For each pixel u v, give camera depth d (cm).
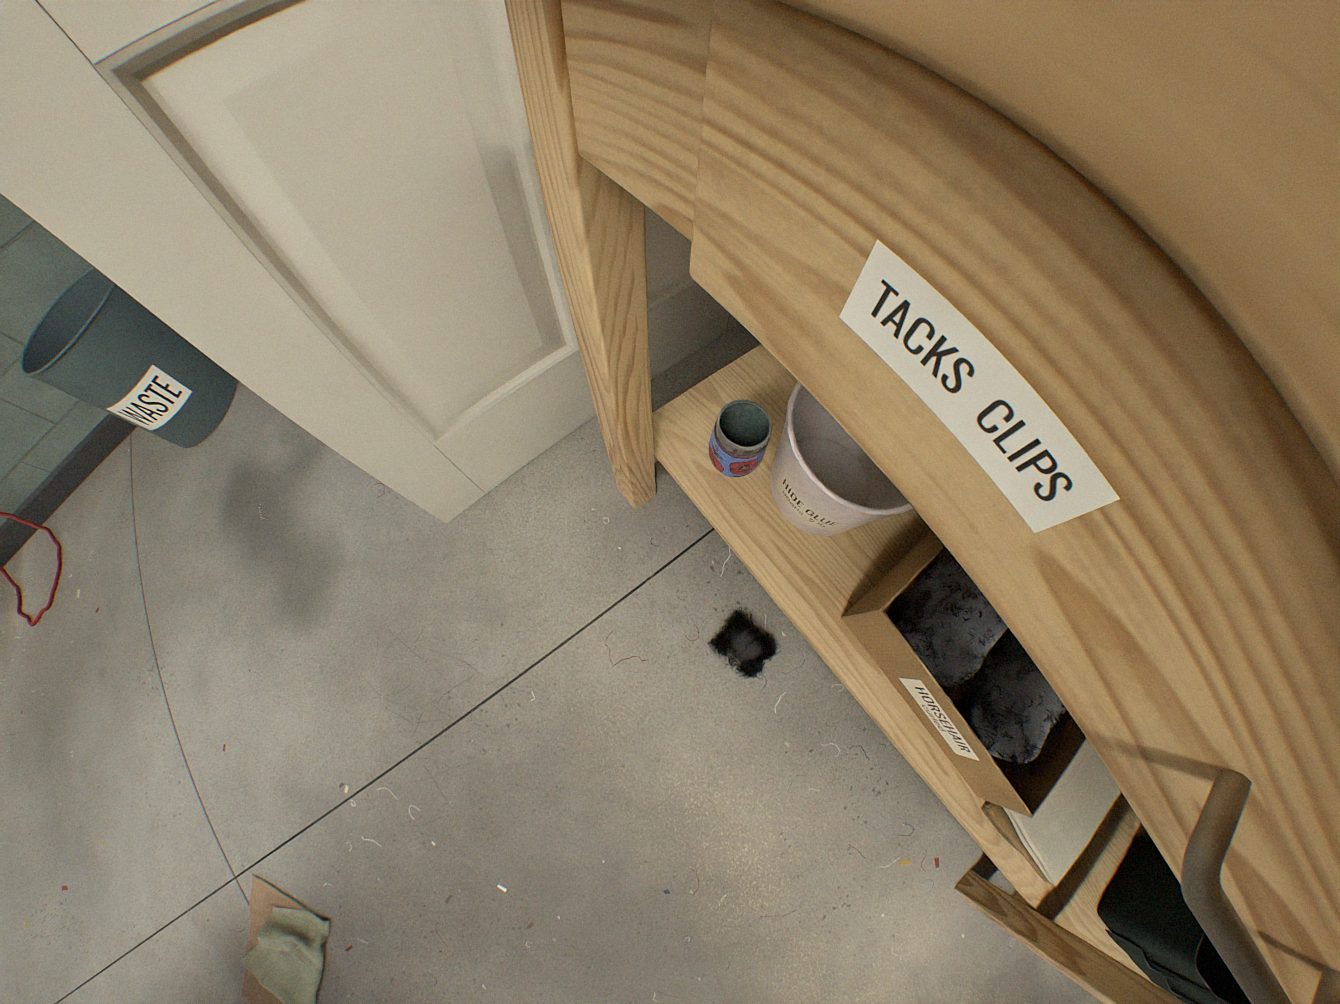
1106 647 9.6
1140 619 8.2
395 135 26.6
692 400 73.3
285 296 29.4
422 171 31.1
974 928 59.5
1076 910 45.3
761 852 65.8
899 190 8.0
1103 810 48.8
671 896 61.6
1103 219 5.0
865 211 9.1
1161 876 39.2
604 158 19.4
